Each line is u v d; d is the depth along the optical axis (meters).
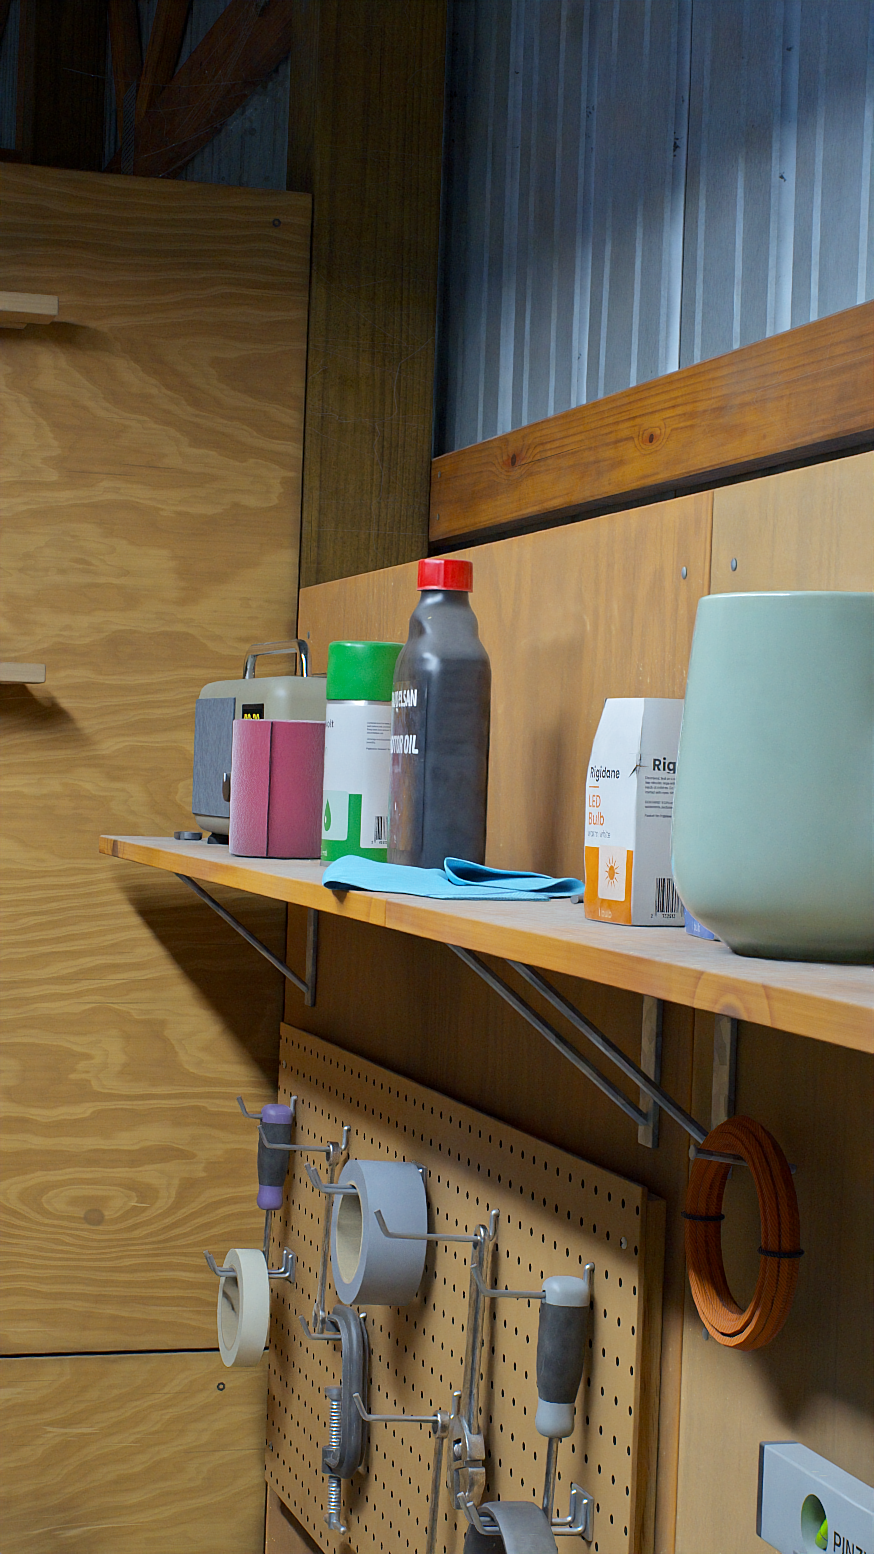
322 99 2.710
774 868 1.109
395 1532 2.125
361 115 2.722
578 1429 1.716
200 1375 2.696
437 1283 2.034
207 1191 2.694
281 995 2.713
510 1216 1.867
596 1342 1.689
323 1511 2.352
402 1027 2.236
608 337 2.368
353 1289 2.046
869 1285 1.362
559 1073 1.842
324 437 2.716
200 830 2.686
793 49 2.010
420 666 1.767
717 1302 1.461
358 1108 2.281
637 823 1.347
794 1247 1.388
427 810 1.760
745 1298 1.516
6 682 2.542
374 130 2.726
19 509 2.626
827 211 1.924
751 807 1.116
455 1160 1.999
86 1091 2.656
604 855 1.375
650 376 2.253
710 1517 1.555
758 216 2.039
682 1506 1.598
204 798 2.395
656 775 1.351
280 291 2.701
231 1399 2.706
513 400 2.626
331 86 2.712
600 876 1.379
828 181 1.924
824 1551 1.351
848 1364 1.383
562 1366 1.678
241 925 2.522
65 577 2.641
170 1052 2.680
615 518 1.769
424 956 2.178
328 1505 2.247
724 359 1.989
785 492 1.499
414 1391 2.086
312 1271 2.421
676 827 1.162
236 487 2.691
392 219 2.734
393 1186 2.043
